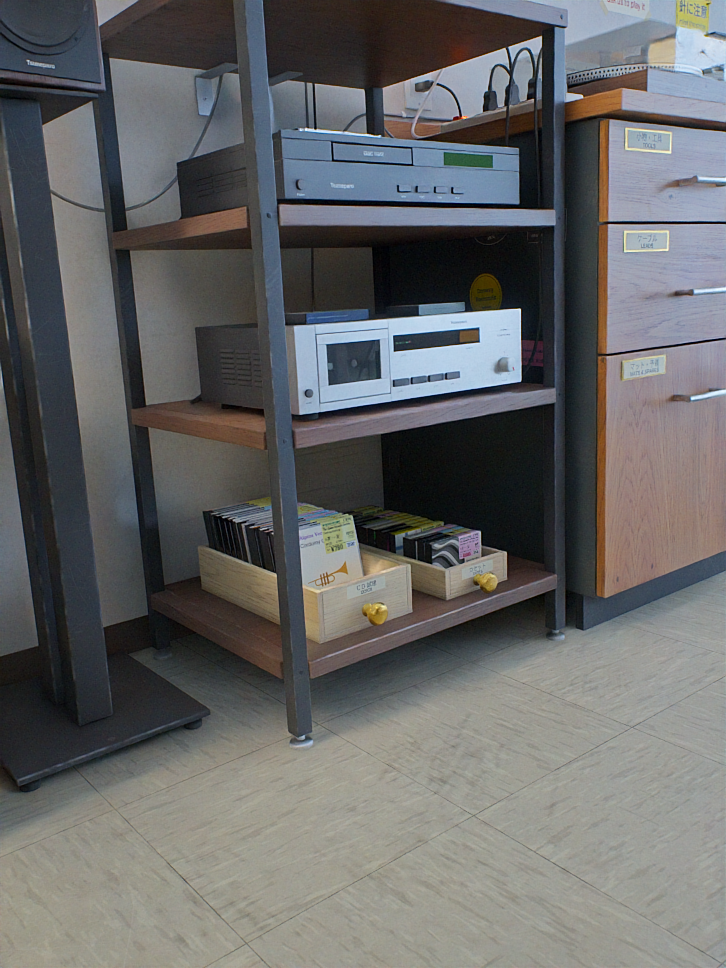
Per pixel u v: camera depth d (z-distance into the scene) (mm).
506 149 1331
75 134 1379
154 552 1481
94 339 1440
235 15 1016
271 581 1311
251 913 885
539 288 1460
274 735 1236
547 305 1401
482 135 1509
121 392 1480
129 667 1427
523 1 1257
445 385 1318
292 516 1133
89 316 1430
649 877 908
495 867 935
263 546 1339
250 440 1145
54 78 1061
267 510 1457
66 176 1379
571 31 2032
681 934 829
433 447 1753
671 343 1507
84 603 1215
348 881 925
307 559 1338
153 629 1508
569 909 868
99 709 1249
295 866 953
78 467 1184
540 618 1613
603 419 1428
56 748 1180
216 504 1621
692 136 1463
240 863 963
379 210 1149
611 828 991
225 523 1421
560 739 1186
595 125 1348
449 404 1277
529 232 1478
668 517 1572
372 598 1285
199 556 1483
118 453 1491
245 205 1183
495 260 1546
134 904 908
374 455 1838
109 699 1257
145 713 1265
